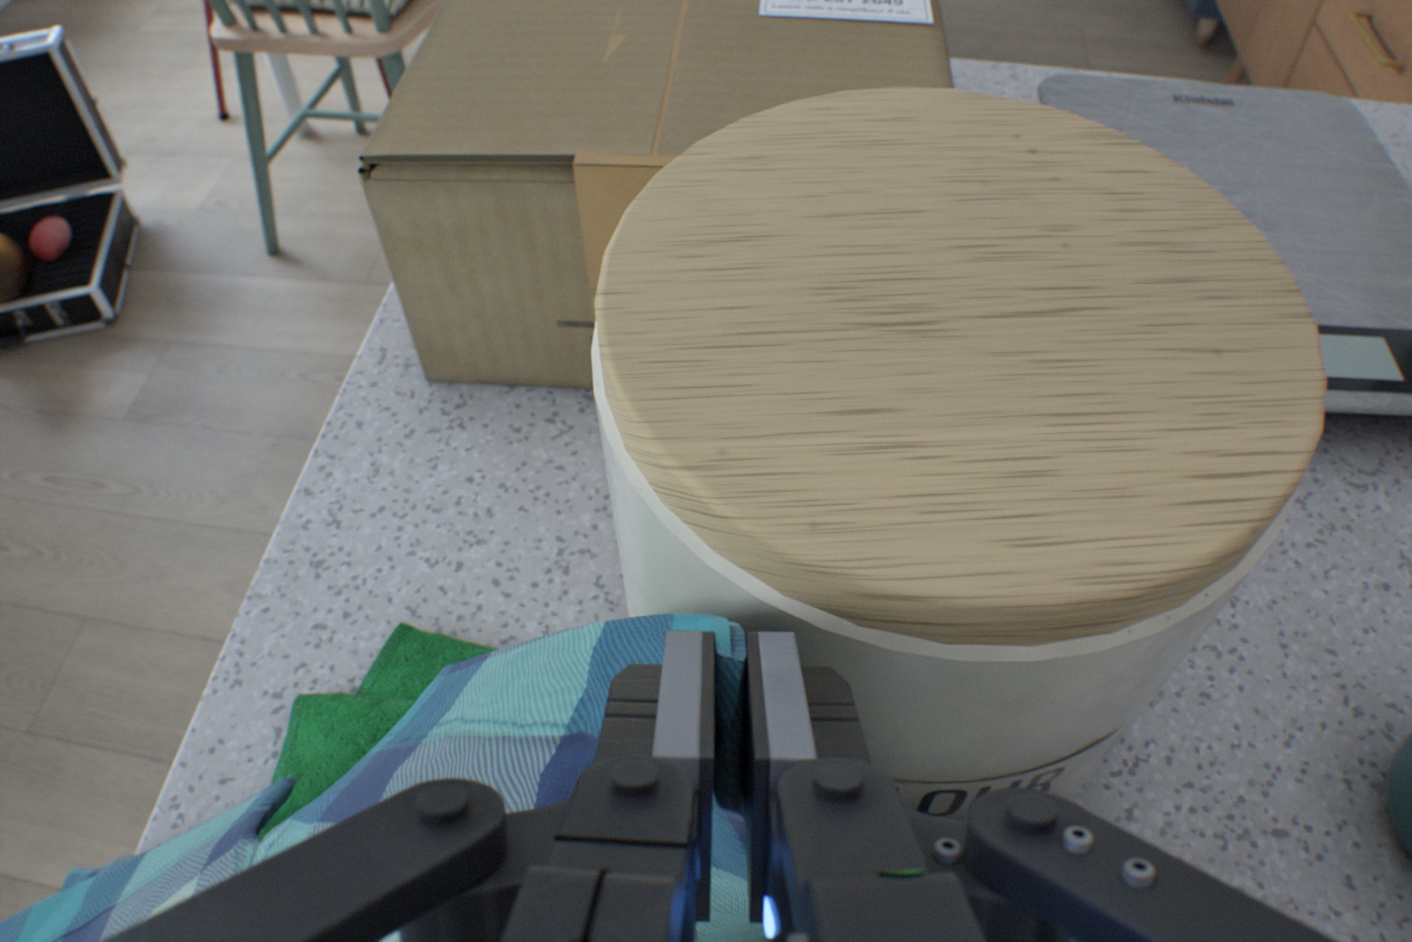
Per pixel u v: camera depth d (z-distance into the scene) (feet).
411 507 1.159
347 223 6.240
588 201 1.029
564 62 1.122
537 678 0.585
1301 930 0.249
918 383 0.540
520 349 1.215
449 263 1.116
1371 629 1.012
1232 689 0.979
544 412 1.245
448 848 0.290
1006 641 0.481
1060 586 0.457
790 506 0.492
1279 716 0.957
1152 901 0.264
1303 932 0.249
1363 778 0.910
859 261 0.603
